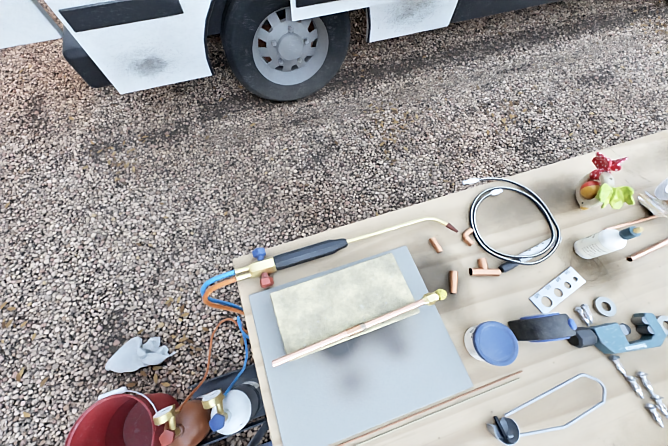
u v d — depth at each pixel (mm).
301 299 445
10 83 1861
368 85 1884
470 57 2004
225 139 1692
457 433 406
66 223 1460
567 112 1797
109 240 1424
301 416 408
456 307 477
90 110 1779
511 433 399
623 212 552
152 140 1689
